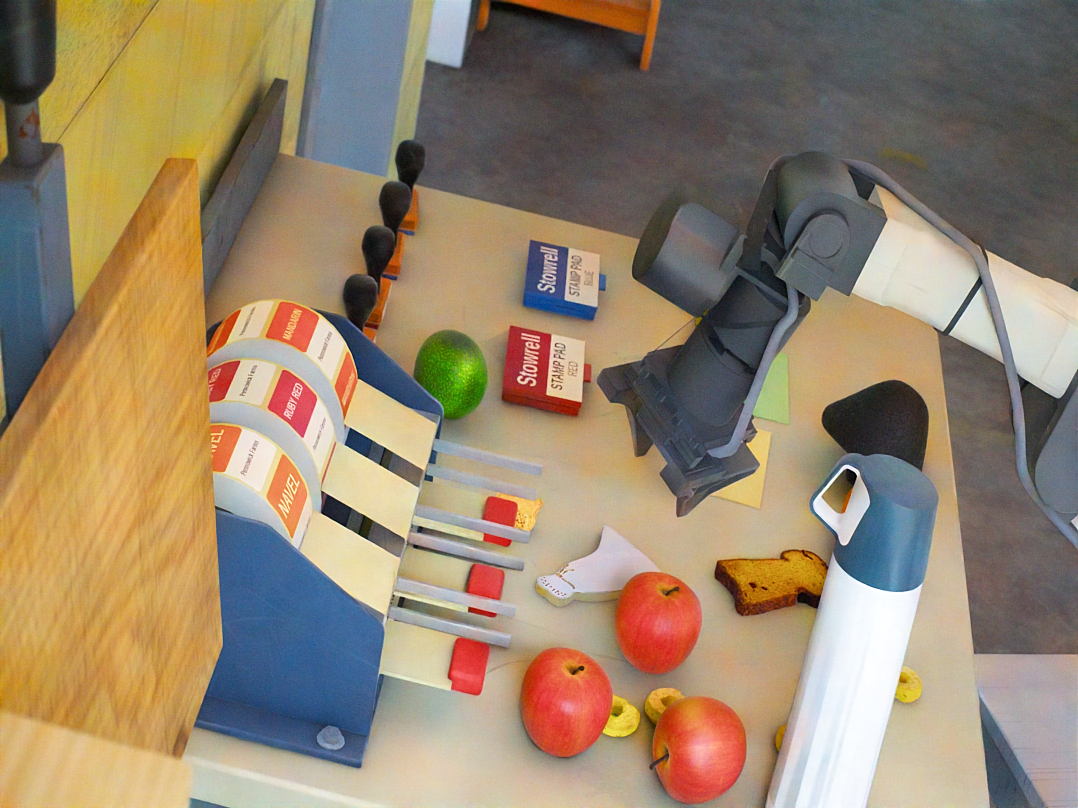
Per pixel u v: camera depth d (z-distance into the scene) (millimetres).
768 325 1615
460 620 1745
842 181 1599
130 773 663
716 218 1595
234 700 1593
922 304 1620
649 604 1702
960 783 1697
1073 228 5244
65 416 969
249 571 1551
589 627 1773
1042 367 1638
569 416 2041
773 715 1724
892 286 1609
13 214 976
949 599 1913
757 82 5598
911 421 2000
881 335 2308
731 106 5427
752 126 5348
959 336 1633
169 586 1167
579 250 2292
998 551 3939
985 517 4030
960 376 4477
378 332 2099
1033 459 1658
